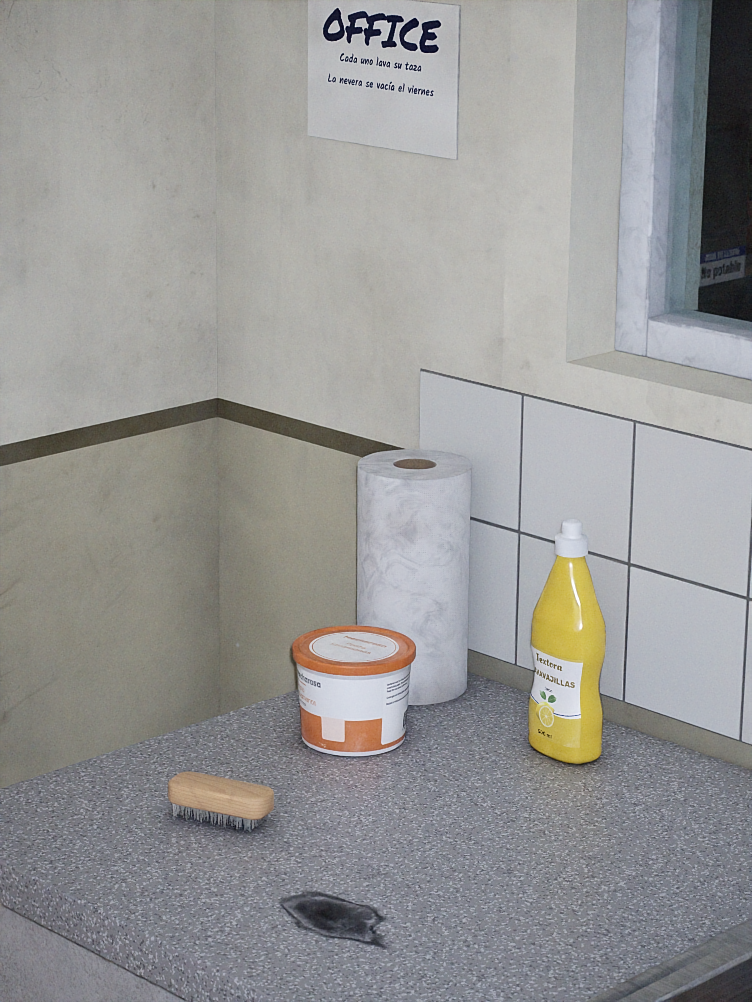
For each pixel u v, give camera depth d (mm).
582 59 2361
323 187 2625
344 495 2693
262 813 2198
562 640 2334
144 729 2835
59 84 2566
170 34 2654
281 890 2098
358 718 2362
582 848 2185
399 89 2517
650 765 2364
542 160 2406
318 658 2365
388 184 2557
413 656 2381
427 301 2550
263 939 2012
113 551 2748
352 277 2620
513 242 2453
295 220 2665
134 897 2082
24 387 2615
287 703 2506
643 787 2314
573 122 2371
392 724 2381
